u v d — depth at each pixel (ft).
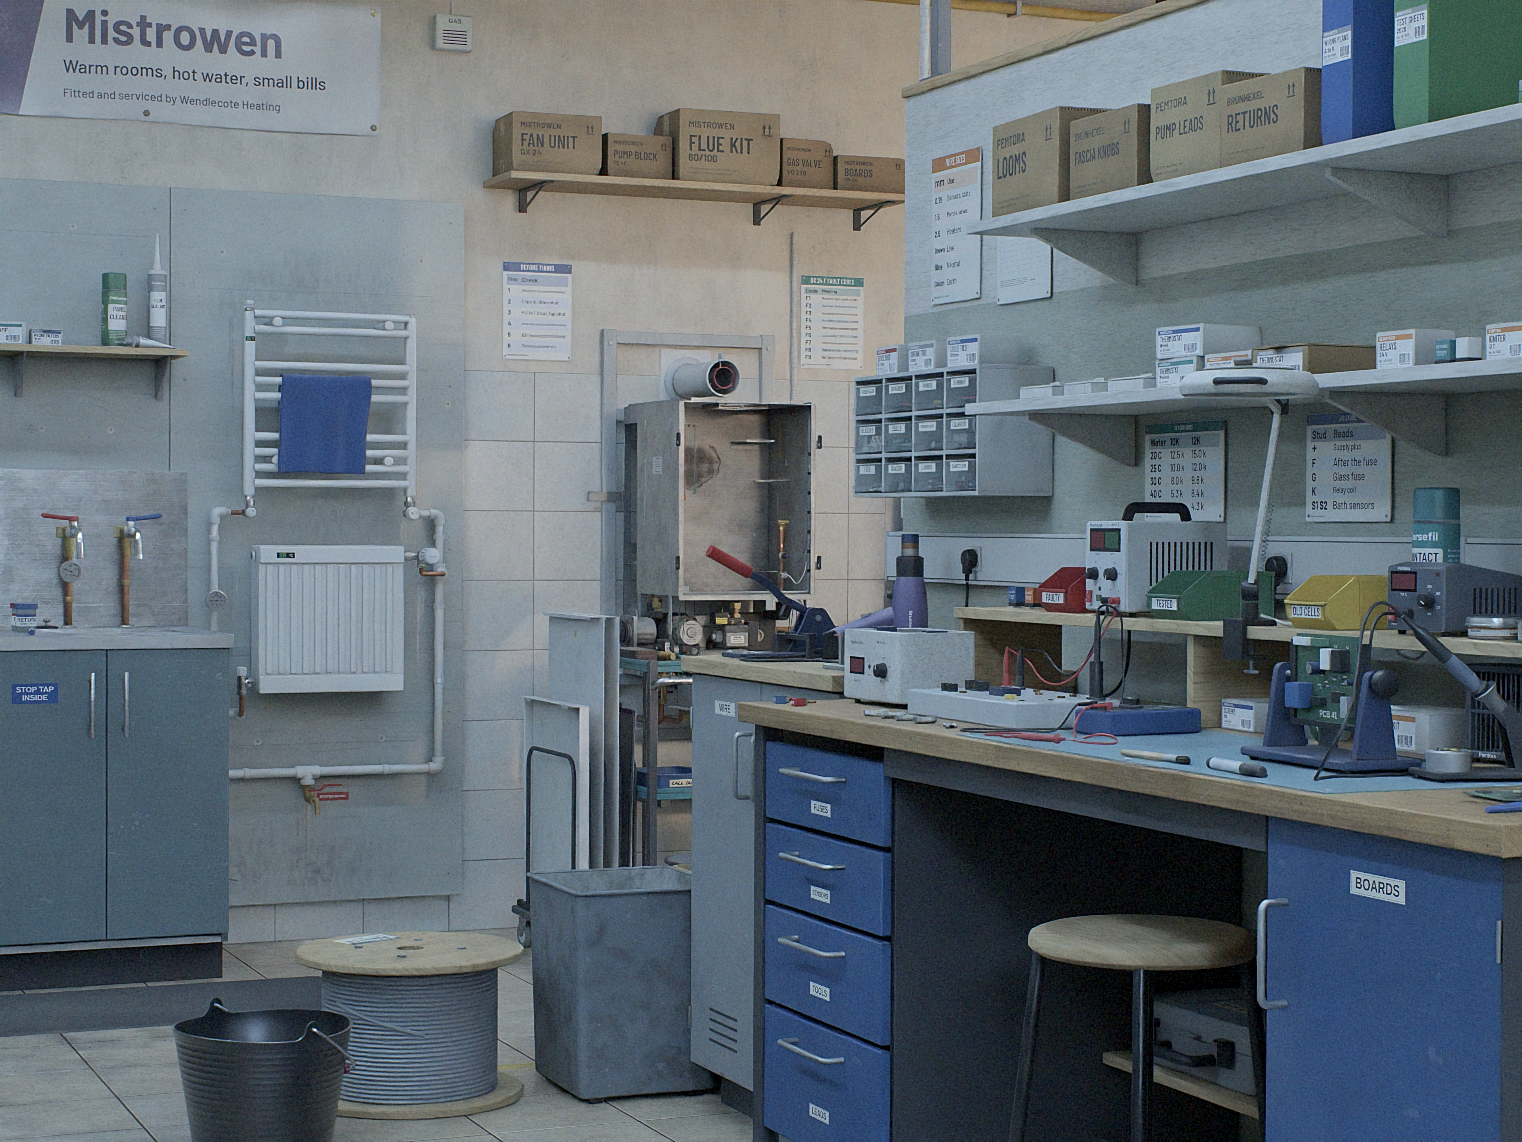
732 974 17.020
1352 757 10.789
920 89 17.992
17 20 23.381
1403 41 11.875
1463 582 11.618
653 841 22.719
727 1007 17.096
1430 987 9.547
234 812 24.158
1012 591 15.460
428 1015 17.329
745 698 16.818
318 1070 16.090
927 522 17.981
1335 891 10.070
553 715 23.494
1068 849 14.068
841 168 25.797
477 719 25.156
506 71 25.175
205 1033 16.724
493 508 25.181
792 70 26.342
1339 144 12.243
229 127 24.130
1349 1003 9.990
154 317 23.496
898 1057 13.693
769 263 26.280
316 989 21.861
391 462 24.271
